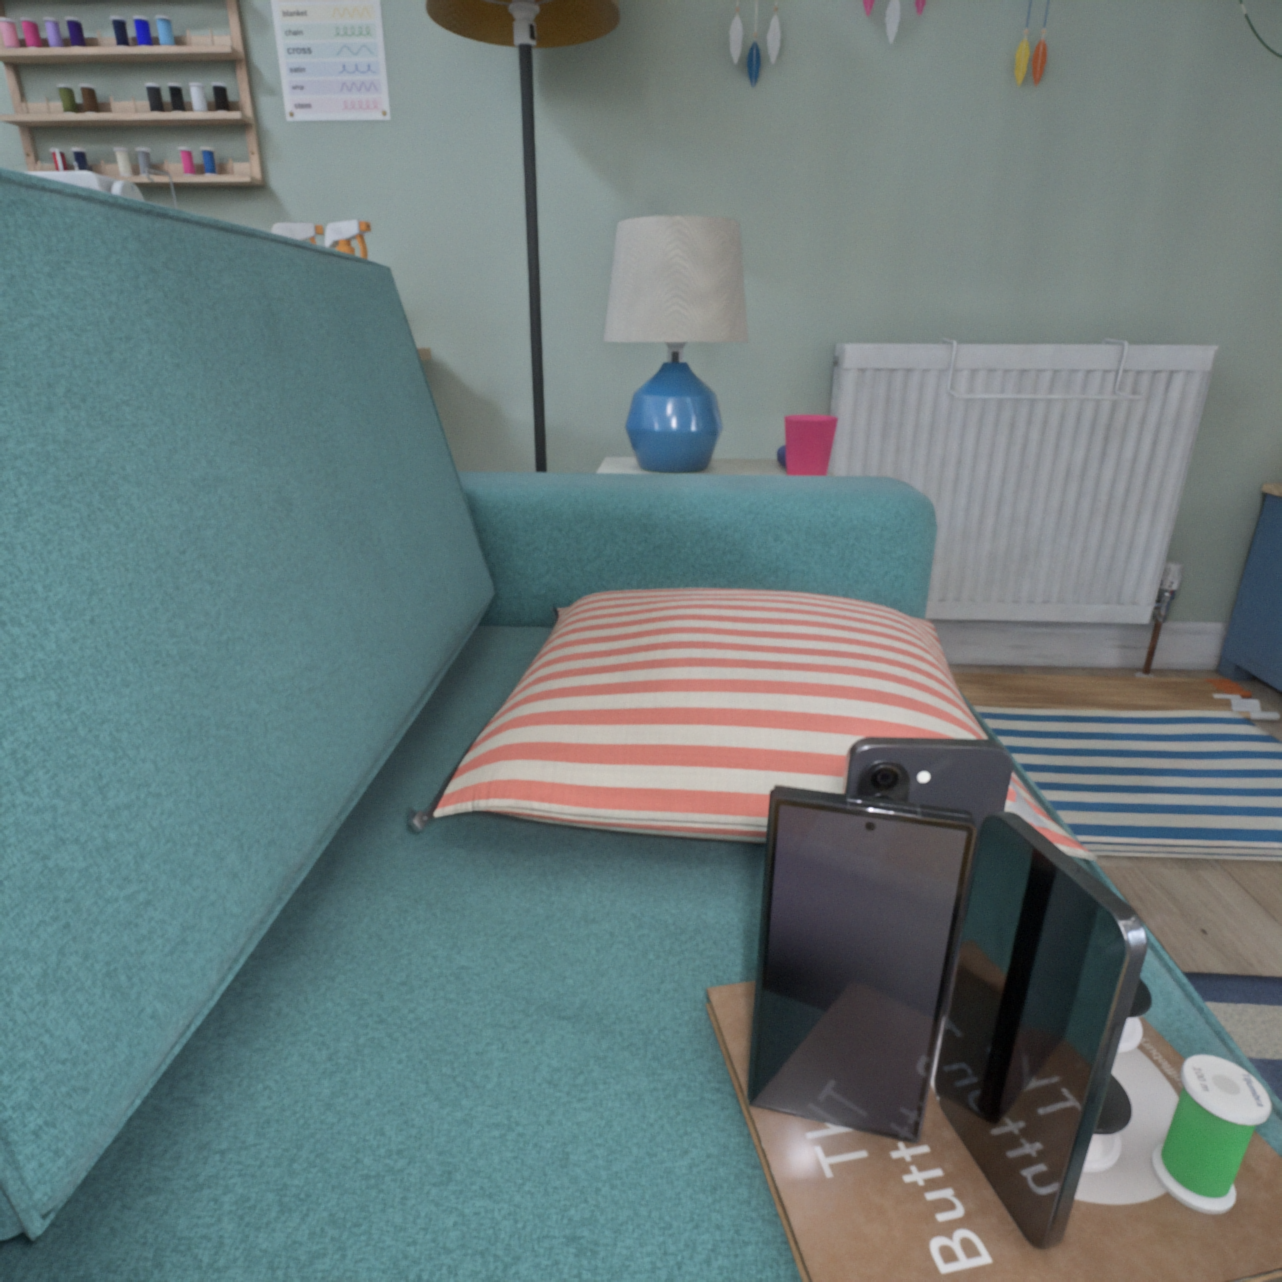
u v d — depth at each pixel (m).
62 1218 0.317
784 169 1.639
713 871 0.534
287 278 0.592
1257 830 1.275
